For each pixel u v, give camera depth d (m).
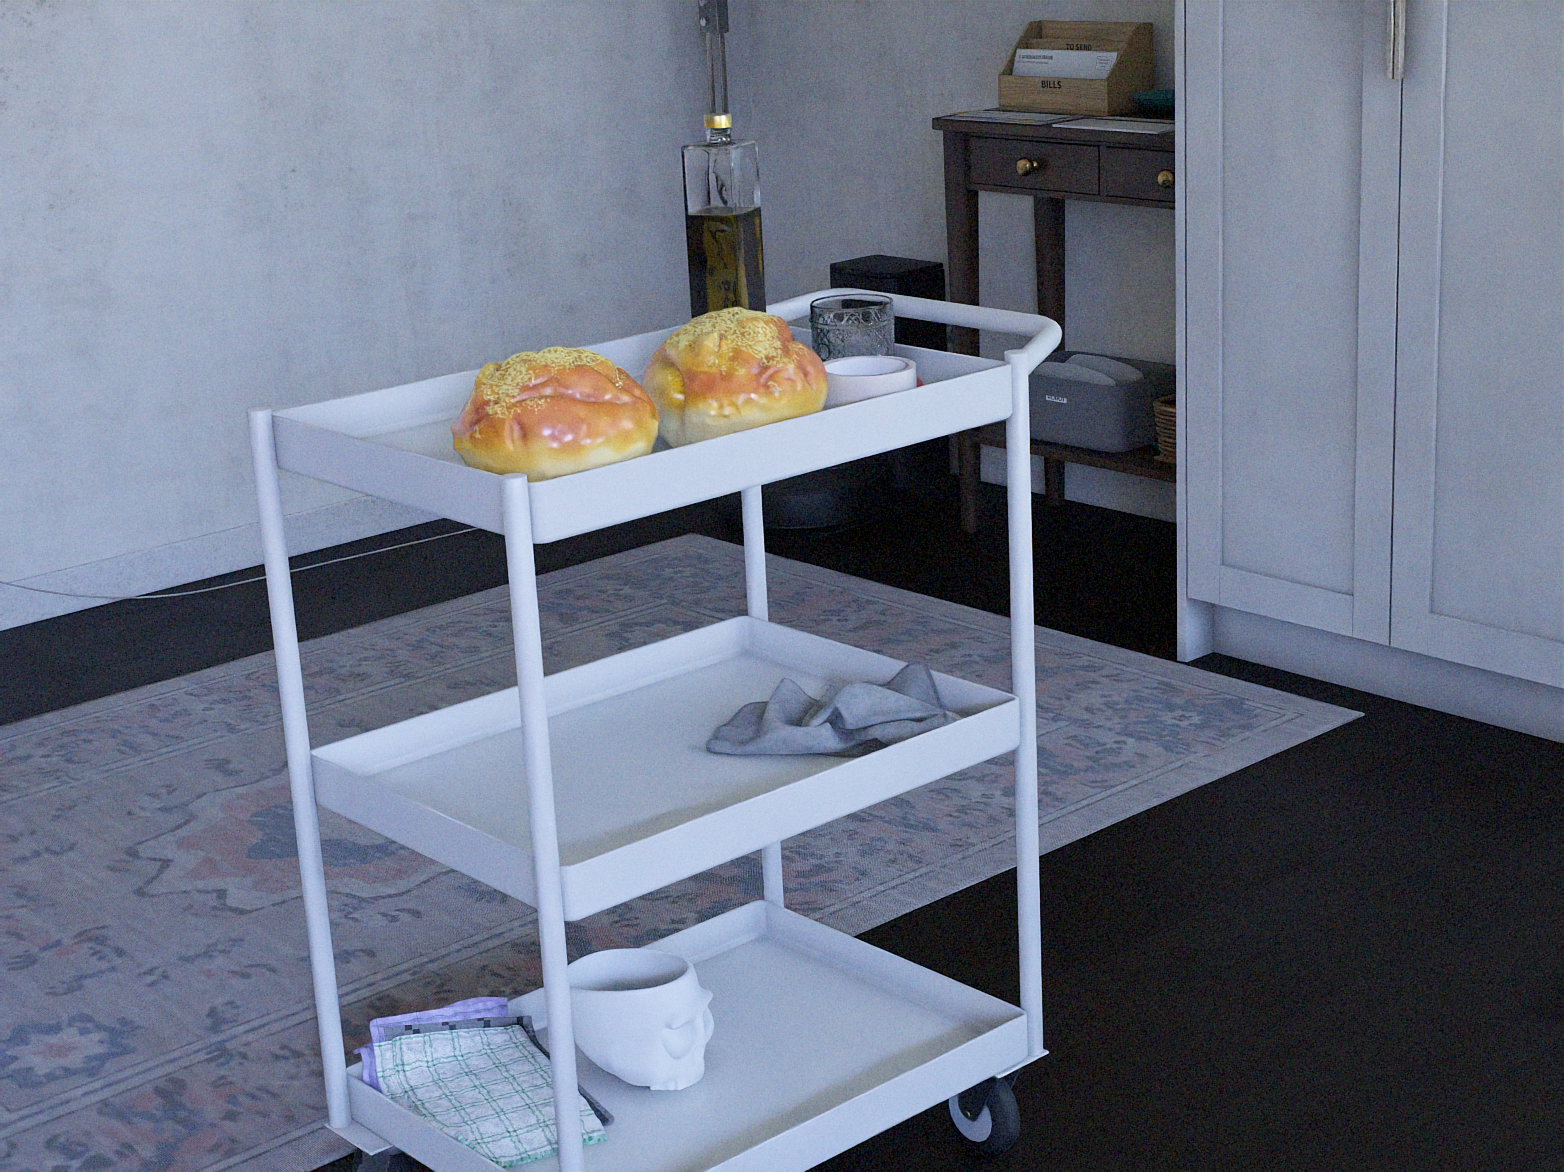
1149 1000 2.892
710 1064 2.516
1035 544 4.727
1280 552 3.836
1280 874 3.213
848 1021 2.591
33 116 4.402
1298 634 3.928
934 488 5.052
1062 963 2.997
